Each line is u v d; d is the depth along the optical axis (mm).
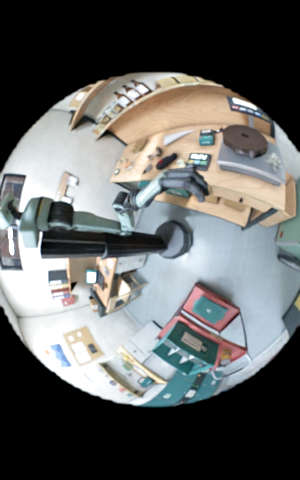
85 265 1431
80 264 1347
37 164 388
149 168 701
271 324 440
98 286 1527
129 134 801
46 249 293
